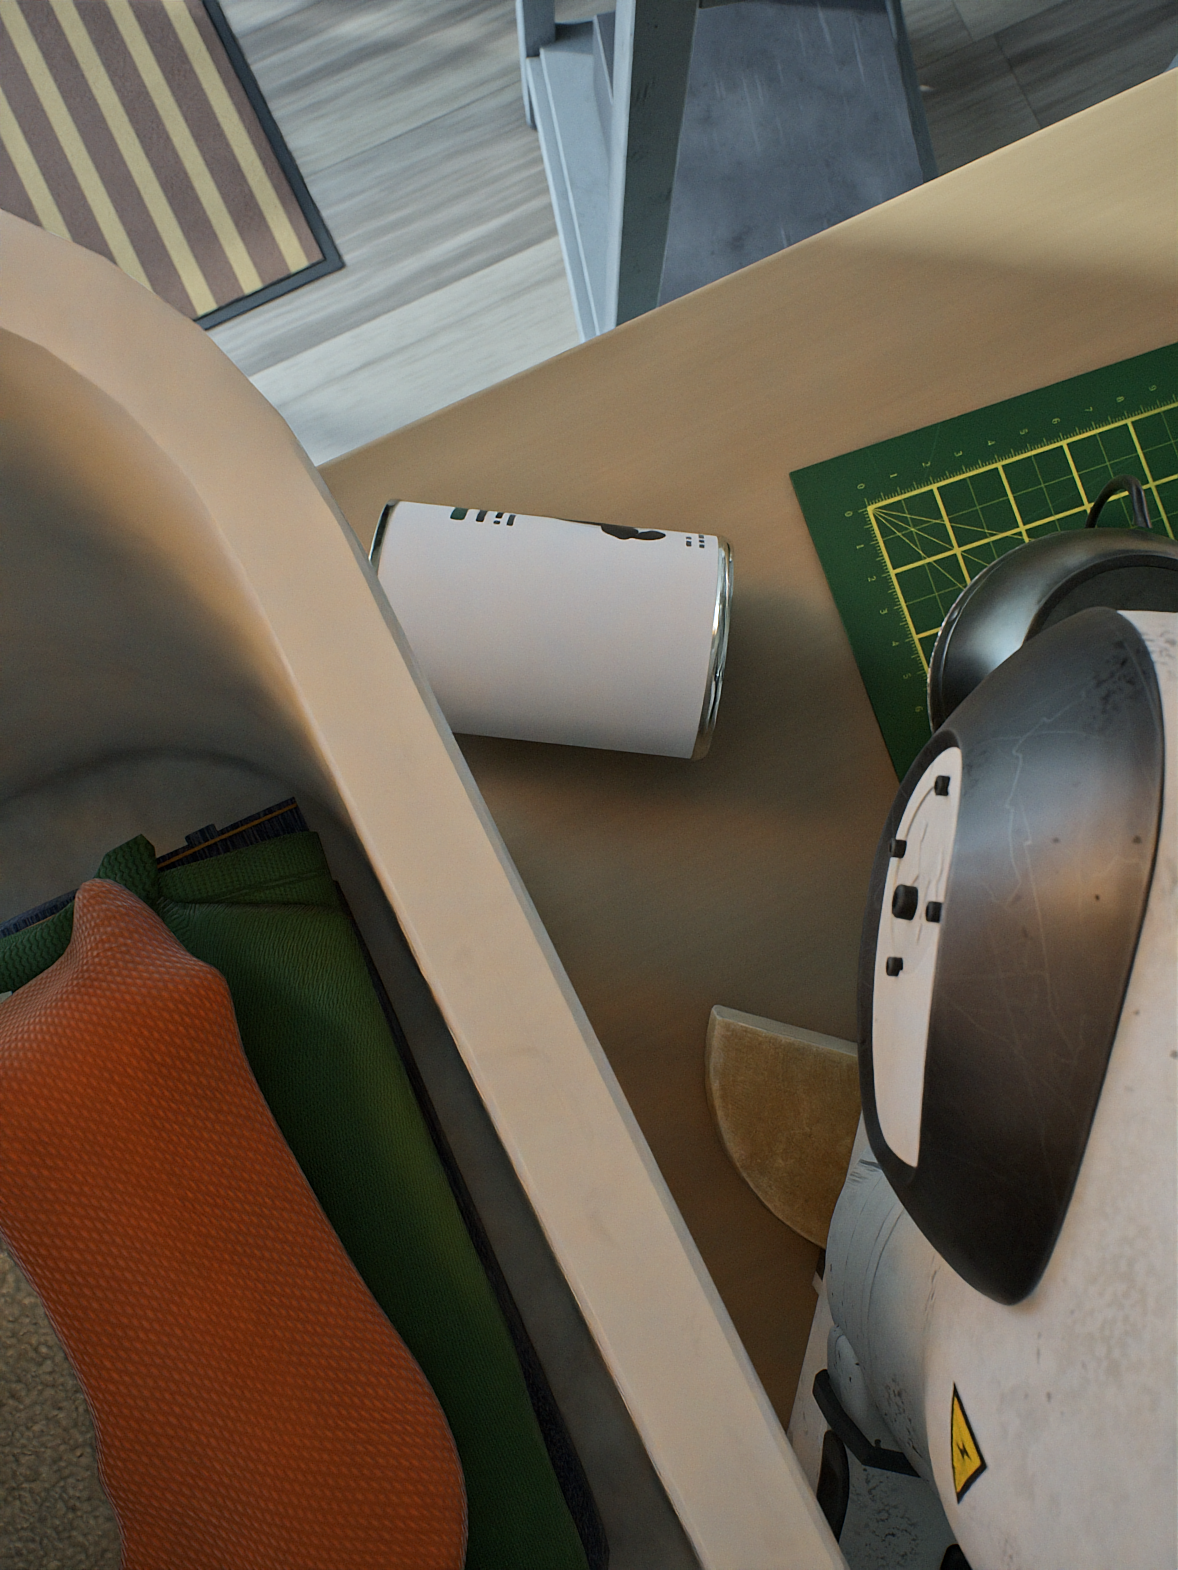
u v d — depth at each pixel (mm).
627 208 764
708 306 470
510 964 198
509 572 390
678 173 1141
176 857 423
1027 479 464
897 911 213
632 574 391
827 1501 290
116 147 1391
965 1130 184
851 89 1146
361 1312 357
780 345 469
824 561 462
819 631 464
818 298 470
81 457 241
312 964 406
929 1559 272
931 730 431
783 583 465
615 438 467
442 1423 353
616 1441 444
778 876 459
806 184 1141
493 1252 439
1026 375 469
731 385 469
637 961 457
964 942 184
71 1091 336
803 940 458
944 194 473
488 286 1391
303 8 1407
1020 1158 178
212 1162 347
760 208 1140
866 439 468
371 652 201
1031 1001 177
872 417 468
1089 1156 173
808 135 1143
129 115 1393
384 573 388
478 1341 398
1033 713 190
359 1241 402
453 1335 398
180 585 288
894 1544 272
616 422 468
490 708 402
